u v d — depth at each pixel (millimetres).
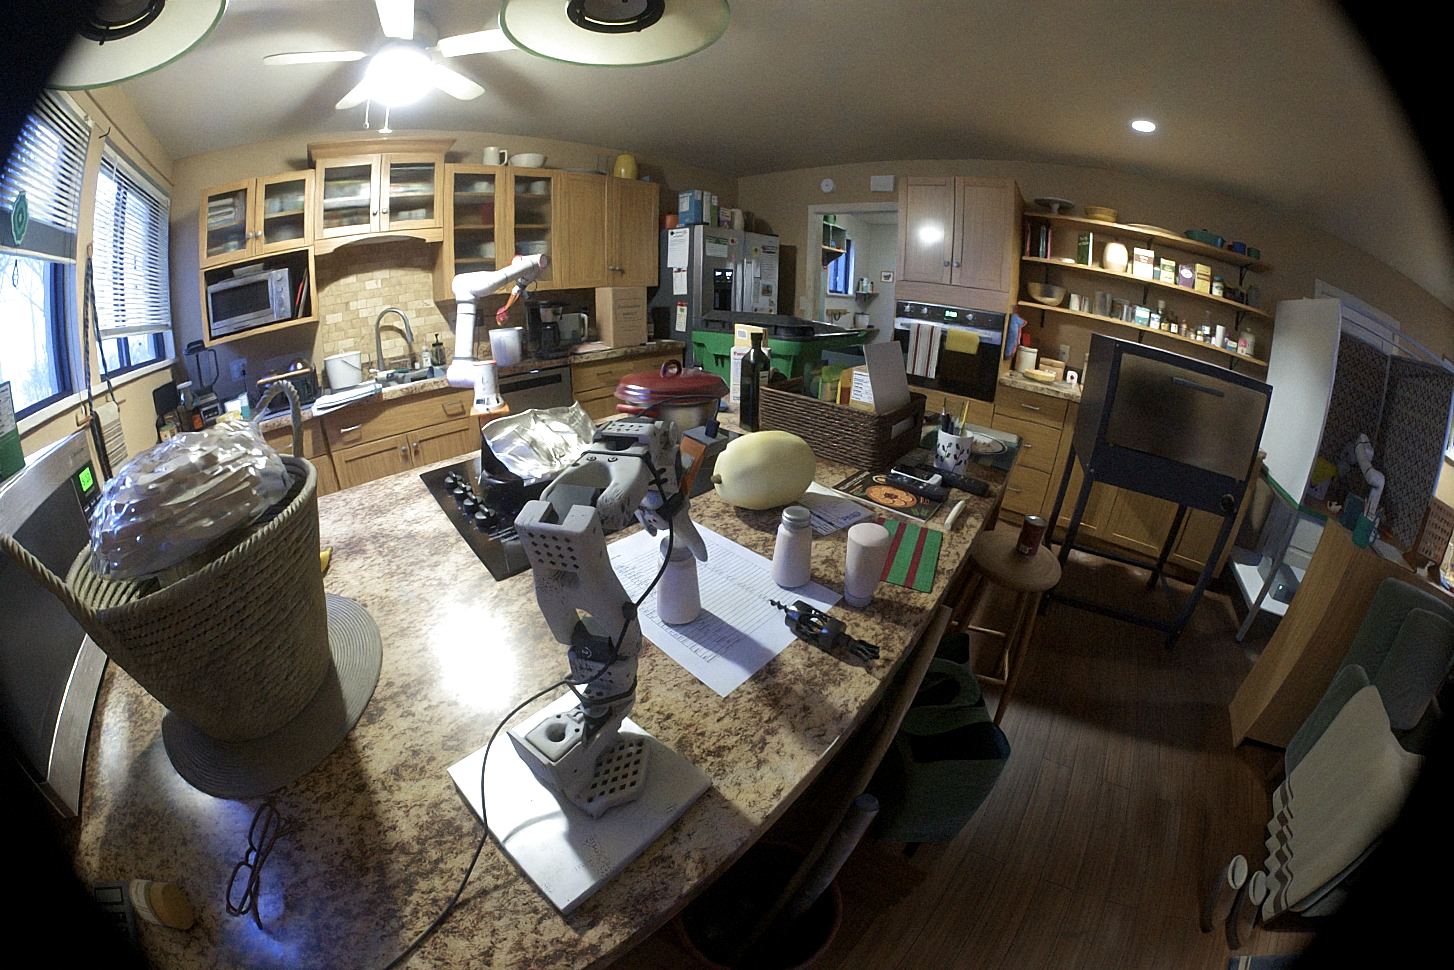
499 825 258
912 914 680
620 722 332
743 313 2485
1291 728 518
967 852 817
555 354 2488
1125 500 1985
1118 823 723
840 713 406
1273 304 1292
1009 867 734
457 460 1021
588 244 2721
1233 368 1640
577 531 248
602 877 232
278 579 281
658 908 222
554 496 281
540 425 876
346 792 250
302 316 1571
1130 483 1376
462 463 991
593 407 2807
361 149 1504
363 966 107
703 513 812
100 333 472
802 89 1875
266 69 708
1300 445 950
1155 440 1264
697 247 2927
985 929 581
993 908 632
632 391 960
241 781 198
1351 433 849
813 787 1101
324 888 154
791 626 517
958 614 1559
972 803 556
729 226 3276
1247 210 1239
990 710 1292
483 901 201
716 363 2668
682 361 3262
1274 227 1113
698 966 597
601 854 250
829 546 711
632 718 400
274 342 1685
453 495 832
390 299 2159
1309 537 1259
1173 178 1542
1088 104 1246
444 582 578
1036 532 1129
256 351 1610
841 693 431
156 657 146
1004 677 1251
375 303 2096
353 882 173
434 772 303
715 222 3148
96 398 477
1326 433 1029
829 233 4854
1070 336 2464
